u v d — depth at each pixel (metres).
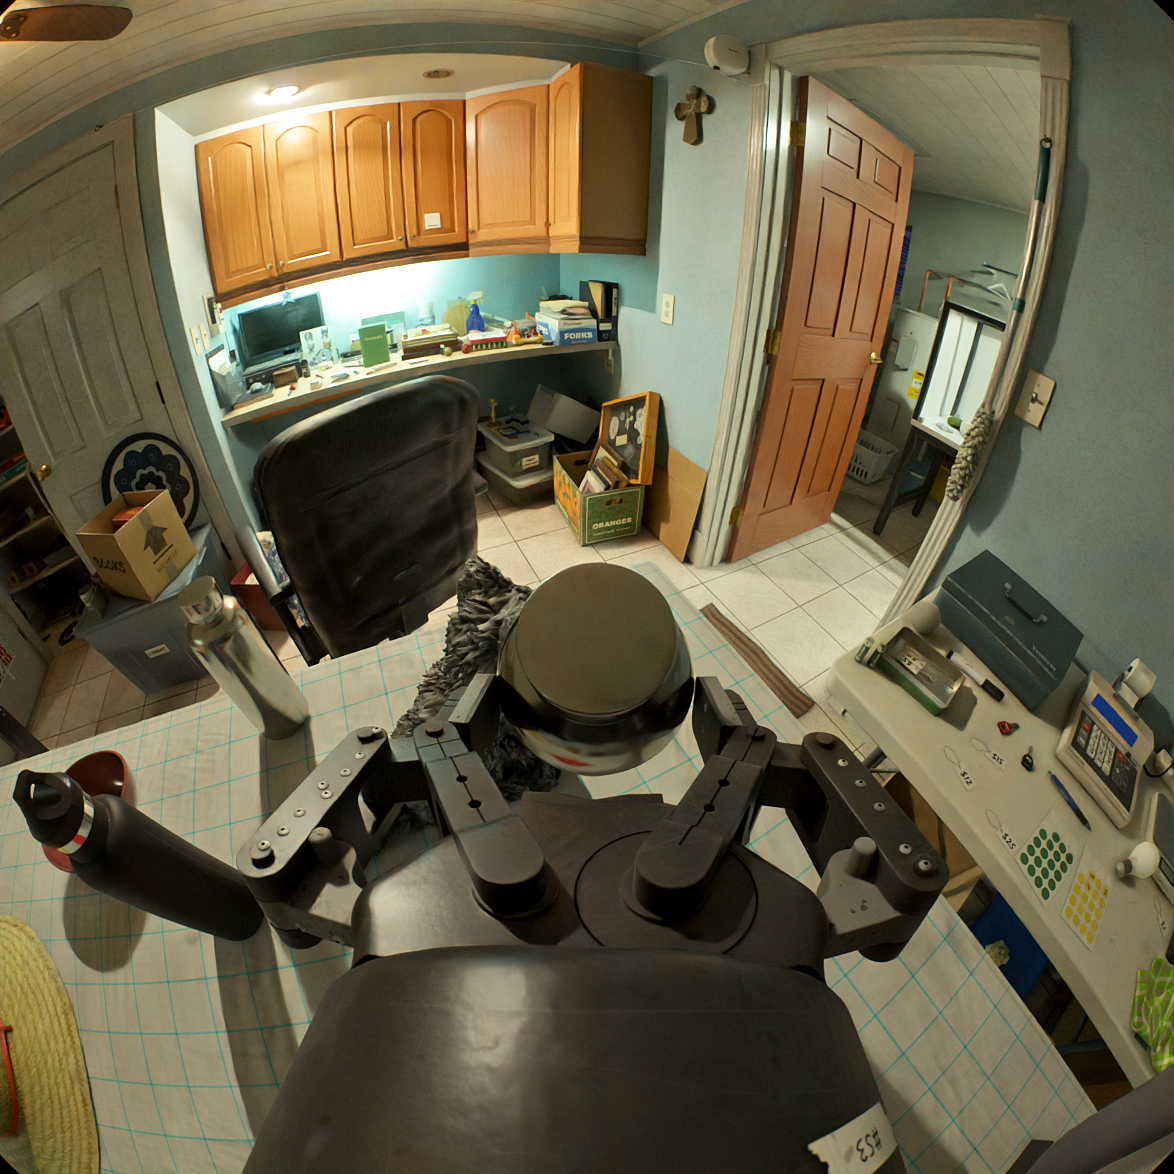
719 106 0.904
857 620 1.737
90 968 0.164
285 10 0.390
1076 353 0.461
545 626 0.120
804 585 1.904
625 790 0.414
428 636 0.560
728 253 1.215
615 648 0.117
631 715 0.127
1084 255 0.348
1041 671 0.503
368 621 0.950
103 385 0.953
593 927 0.058
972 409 1.871
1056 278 0.429
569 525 2.188
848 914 0.059
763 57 0.653
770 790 0.107
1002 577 0.671
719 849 0.065
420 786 0.110
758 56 0.661
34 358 0.694
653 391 1.899
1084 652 0.595
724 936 0.054
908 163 1.007
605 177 1.292
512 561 1.994
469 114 1.263
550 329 1.944
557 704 0.112
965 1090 0.131
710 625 0.582
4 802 0.244
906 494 2.205
